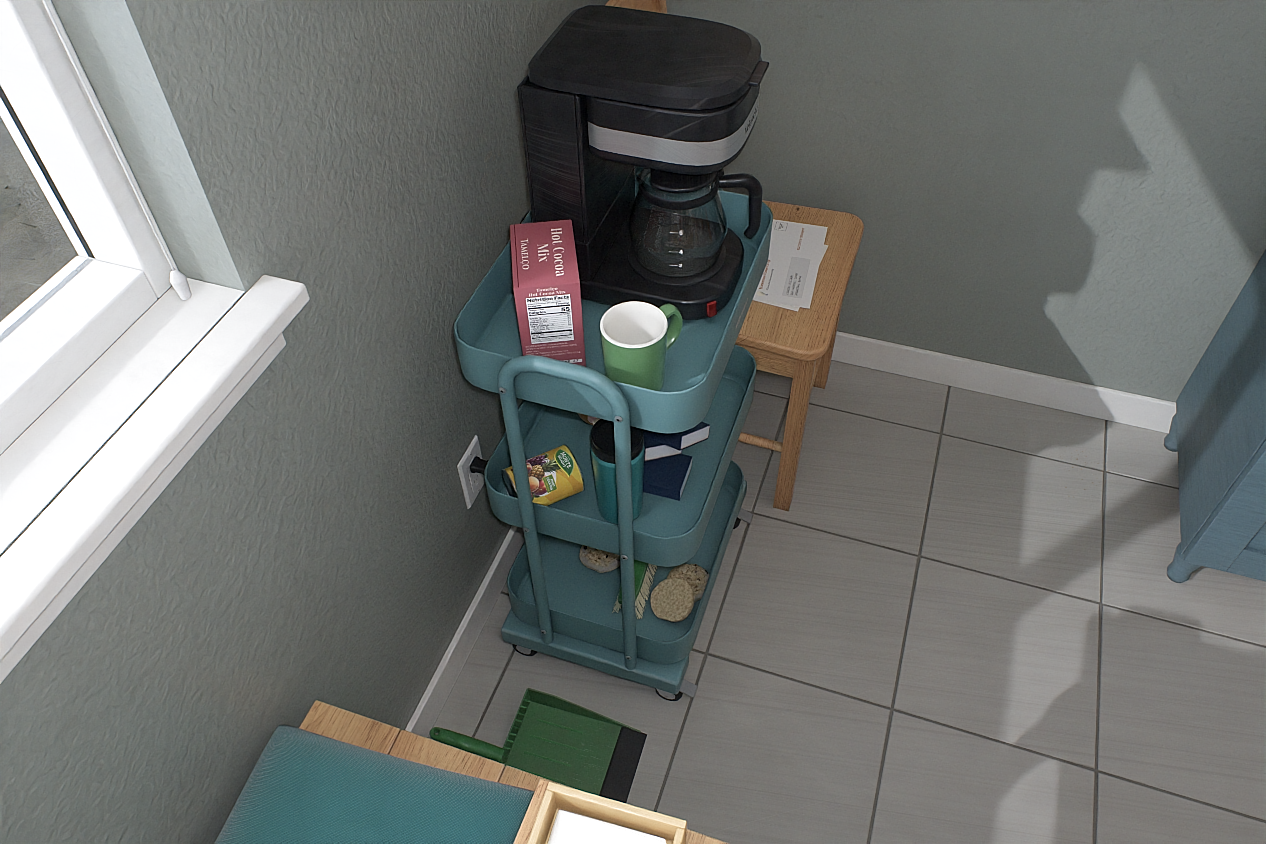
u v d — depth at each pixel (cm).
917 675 171.4
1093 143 169.4
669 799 157.6
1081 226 181.3
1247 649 173.6
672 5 176.8
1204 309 185.2
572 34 114.4
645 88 106.5
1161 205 173.4
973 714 166.4
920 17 163.8
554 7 146.9
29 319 85.7
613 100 108.7
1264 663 171.8
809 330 165.7
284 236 97.1
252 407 98.7
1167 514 193.7
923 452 205.6
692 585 168.2
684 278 129.3
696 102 105.8
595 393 115.1
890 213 192.8
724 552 173.5
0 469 78.7
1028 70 164.1
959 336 209.0
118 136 83.3
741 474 177.4
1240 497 159.1
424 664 159.3
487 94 132.4
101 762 89.6
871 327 215.2
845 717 166.4
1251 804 155.5
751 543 190.8
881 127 180.3
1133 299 188.7
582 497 147.1
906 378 220.3
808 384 168.3
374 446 125.3
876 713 166.8
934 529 192.3
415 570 146.9
